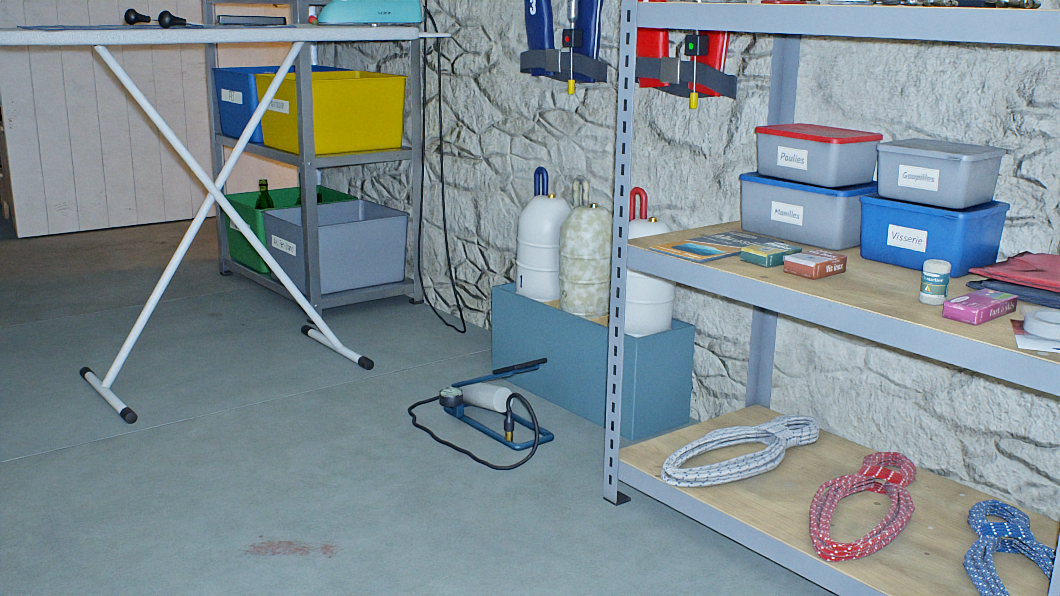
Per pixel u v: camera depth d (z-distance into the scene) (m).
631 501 2.038
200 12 4.344
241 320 3.145
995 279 1.644
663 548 1.863
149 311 2.551
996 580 1.529
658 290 2.274
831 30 1.459
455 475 2.140
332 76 3.336
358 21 2.661
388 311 3.256
